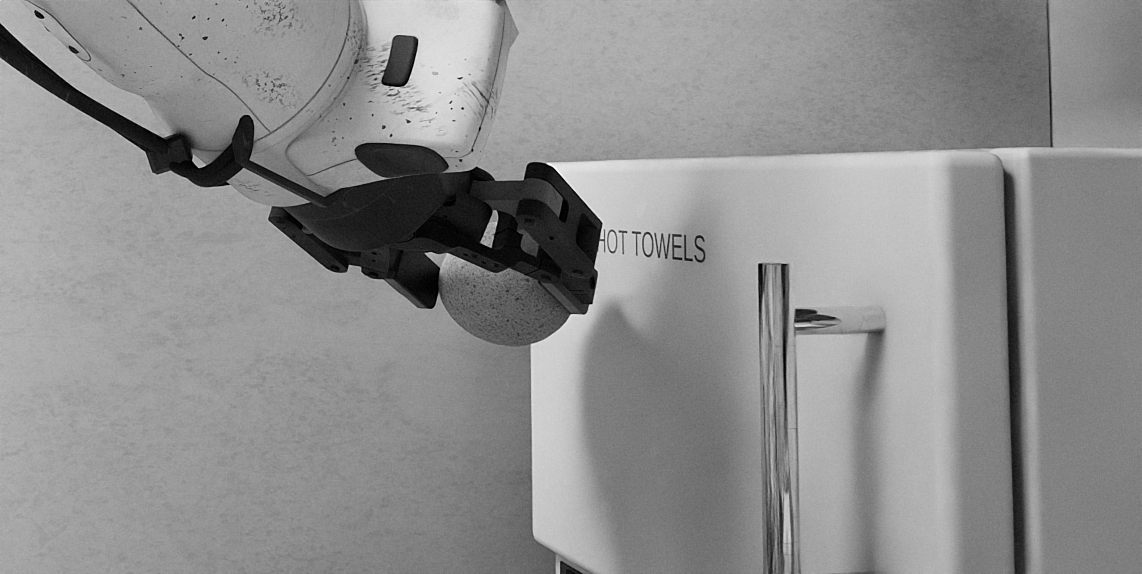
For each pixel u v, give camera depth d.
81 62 0.853
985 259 0.499
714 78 0.924
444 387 0.881
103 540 0.840
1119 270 0.507
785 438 0.513
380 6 0.570
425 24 0.559
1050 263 0.502
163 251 0.855
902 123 0.946
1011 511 0.497
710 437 0.639
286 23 0.534
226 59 0.522
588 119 0.907
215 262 0.860
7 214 0.840
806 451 0.569
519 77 0.901
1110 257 0.506
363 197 0.596
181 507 0.849
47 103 0.848
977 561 0.492
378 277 0.720
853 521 0.540
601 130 0.908
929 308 0.501
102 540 0.840
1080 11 0.943
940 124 0.951
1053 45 0.966
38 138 0.846
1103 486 0.501
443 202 0.619
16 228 0.841
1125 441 0.504
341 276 0.874
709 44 0.925
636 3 0.917
